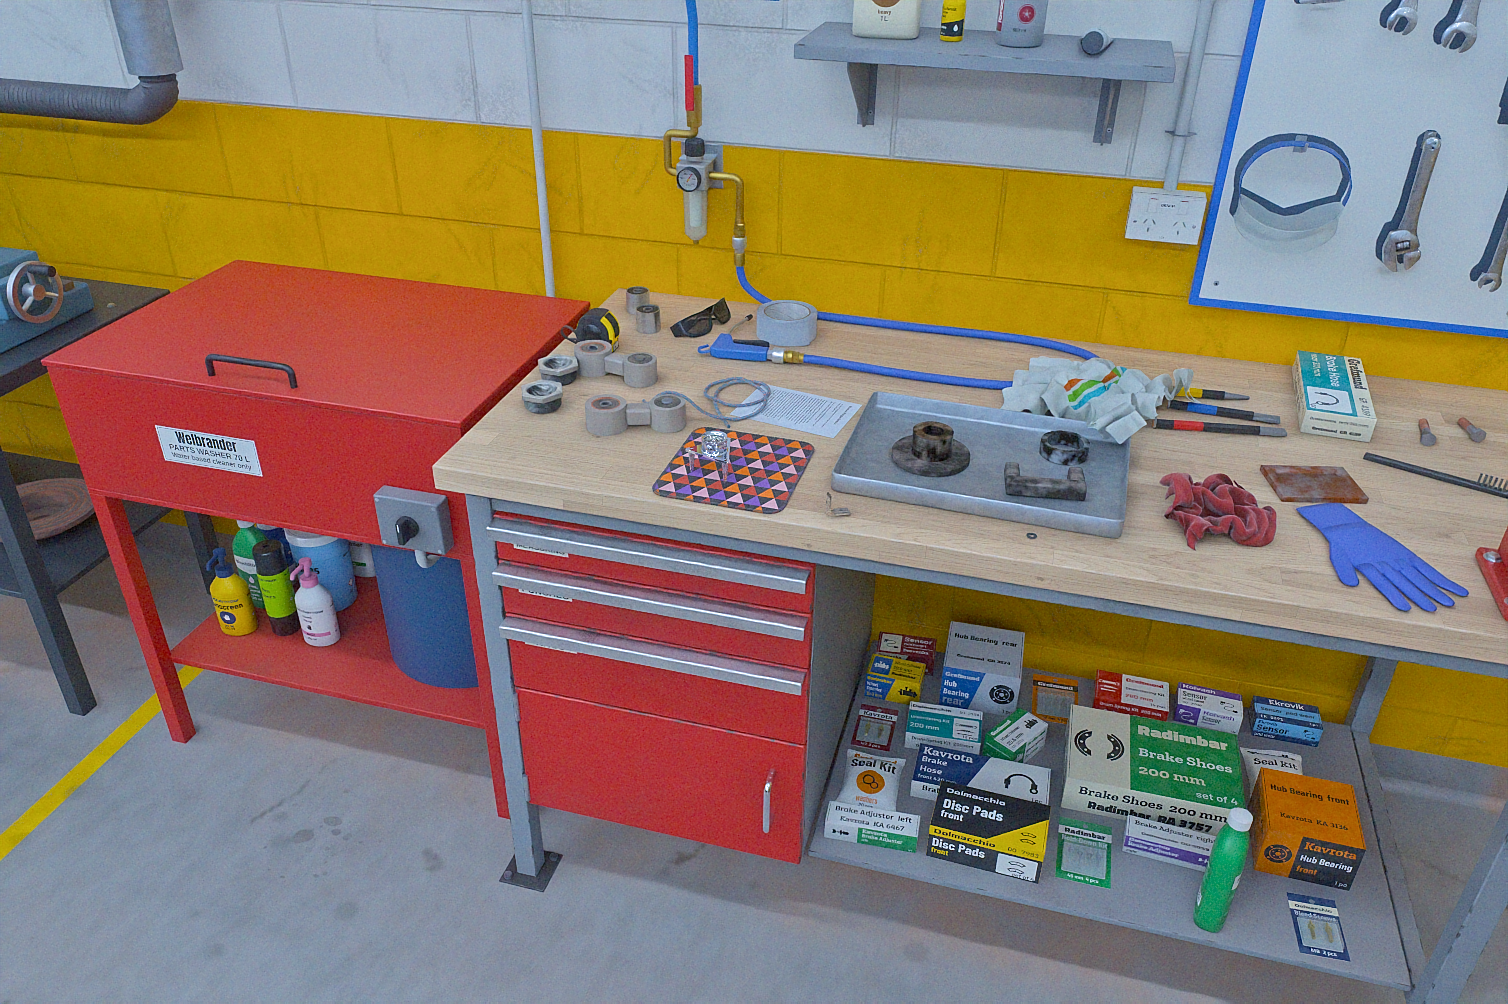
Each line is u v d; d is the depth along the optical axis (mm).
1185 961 2023
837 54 1753
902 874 1947
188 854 2205
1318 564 1490
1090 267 2028
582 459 1707
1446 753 2318
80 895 2121
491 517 1747
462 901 2117
